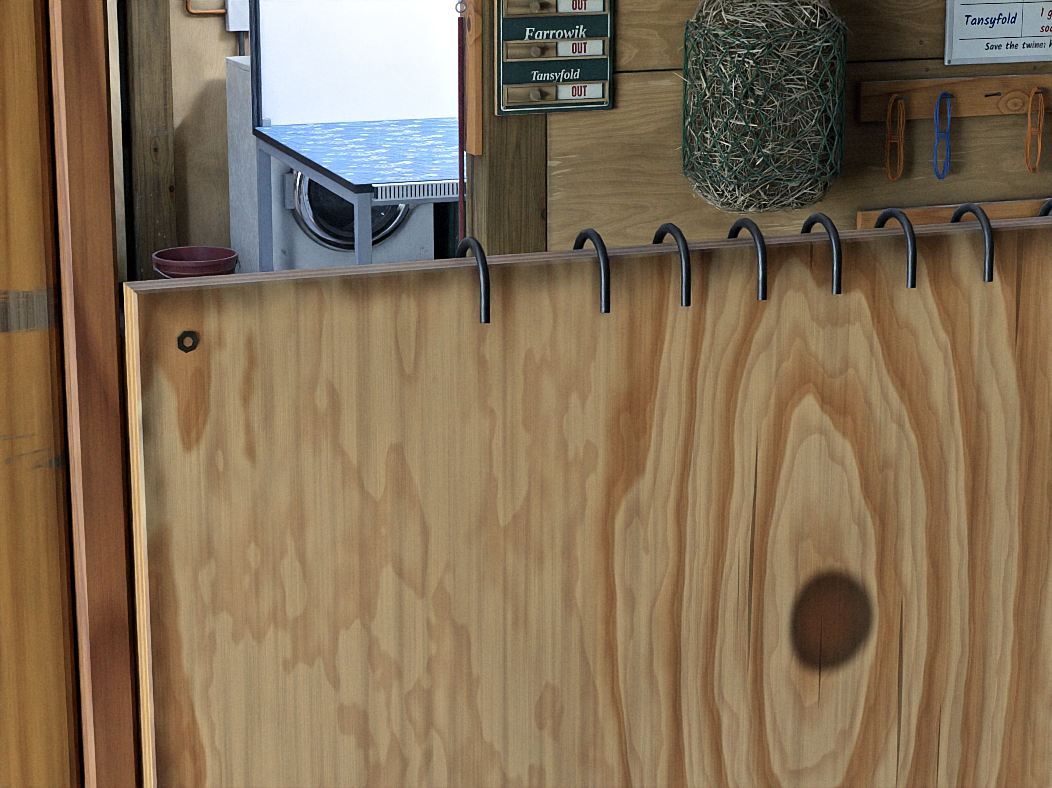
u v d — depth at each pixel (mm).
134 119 8585
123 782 923
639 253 931
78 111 859
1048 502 1026
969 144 5637
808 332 964
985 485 1012
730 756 996
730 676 988
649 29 5279
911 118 5542
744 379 959
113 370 885
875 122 5534
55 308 884
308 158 7346
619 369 938
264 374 886
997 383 1003
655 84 5313
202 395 879
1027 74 5642
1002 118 5654
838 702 1010
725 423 960
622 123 5306
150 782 912
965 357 994
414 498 919
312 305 886
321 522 907
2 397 883
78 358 879
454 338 910
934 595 1015
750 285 950
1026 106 5646
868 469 989
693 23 5217
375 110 8174
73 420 886
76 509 895
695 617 975
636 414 945
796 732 1006
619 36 5257
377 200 6855
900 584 1008
